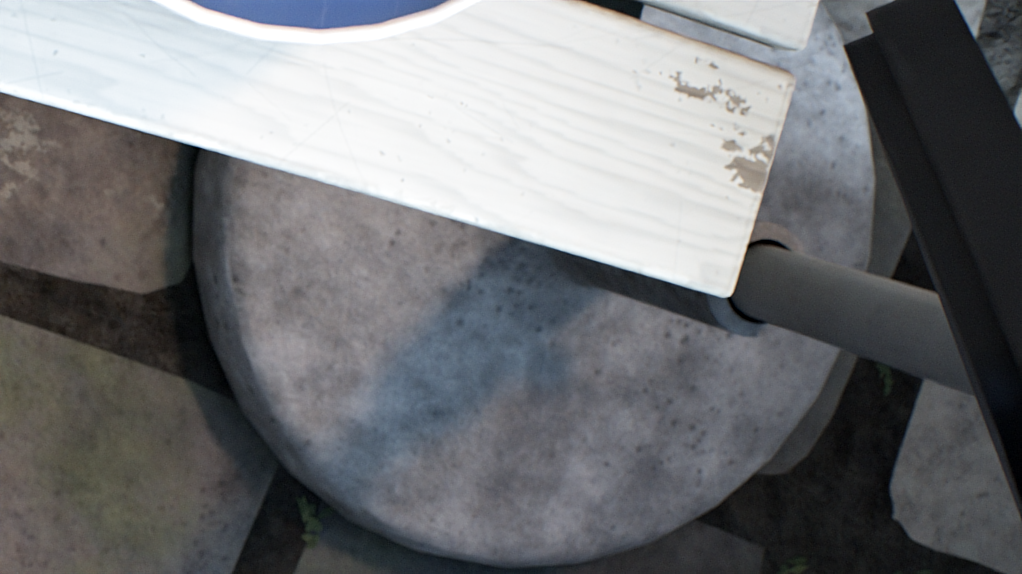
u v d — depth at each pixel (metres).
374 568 1.455
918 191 0.117
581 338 1.374
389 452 1.375
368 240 1.341
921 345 0.963
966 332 0.106
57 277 1.375
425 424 1.373
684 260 0.674
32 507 1.399
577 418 1.390
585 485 1.405
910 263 1.498
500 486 1.393
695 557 1.504
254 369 1.357
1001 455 0.119
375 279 1.346
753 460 1.433
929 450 1.528
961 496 1.541
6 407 1.383
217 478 1.421
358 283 1.346
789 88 0.671
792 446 1.504
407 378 1.364
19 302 1.373
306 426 1.364
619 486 1.411
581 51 0.655
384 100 0.645
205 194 1.356
